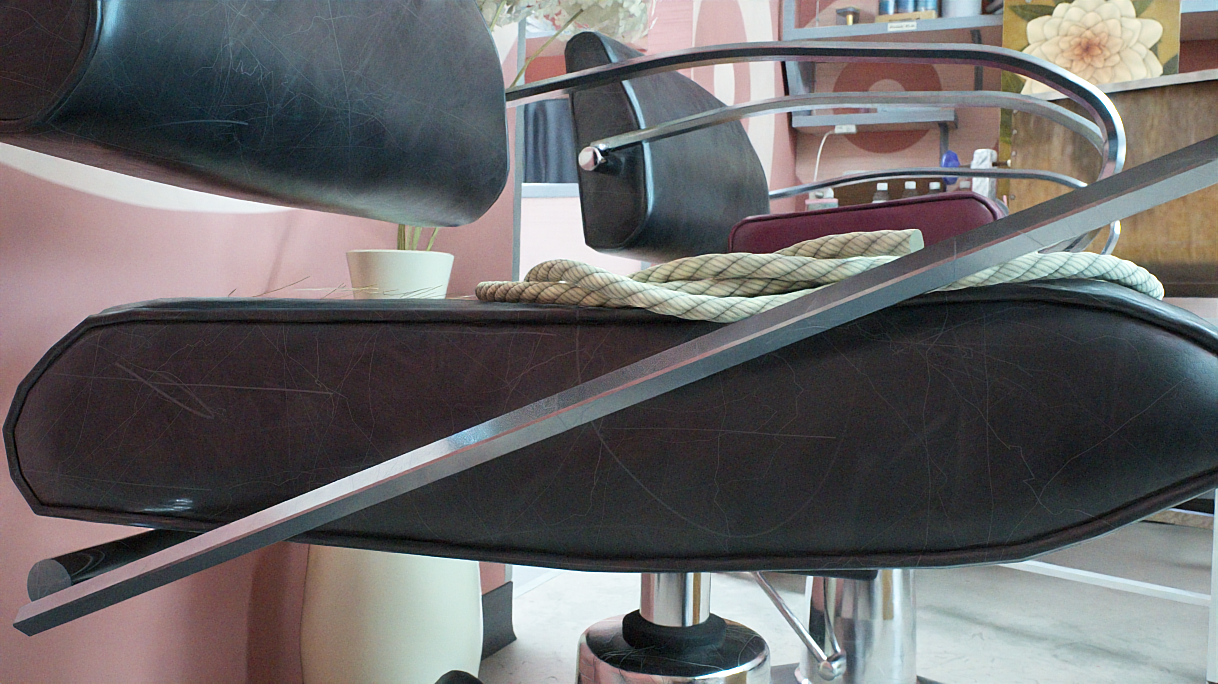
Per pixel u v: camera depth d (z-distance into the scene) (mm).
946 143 3506
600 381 324
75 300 936
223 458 399
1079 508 317
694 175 1297
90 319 420
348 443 383
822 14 3662
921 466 328
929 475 328
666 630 587
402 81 683
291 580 1229
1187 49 3235
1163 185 277
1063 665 1693
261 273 1162
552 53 4022
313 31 581
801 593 2096
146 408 409
